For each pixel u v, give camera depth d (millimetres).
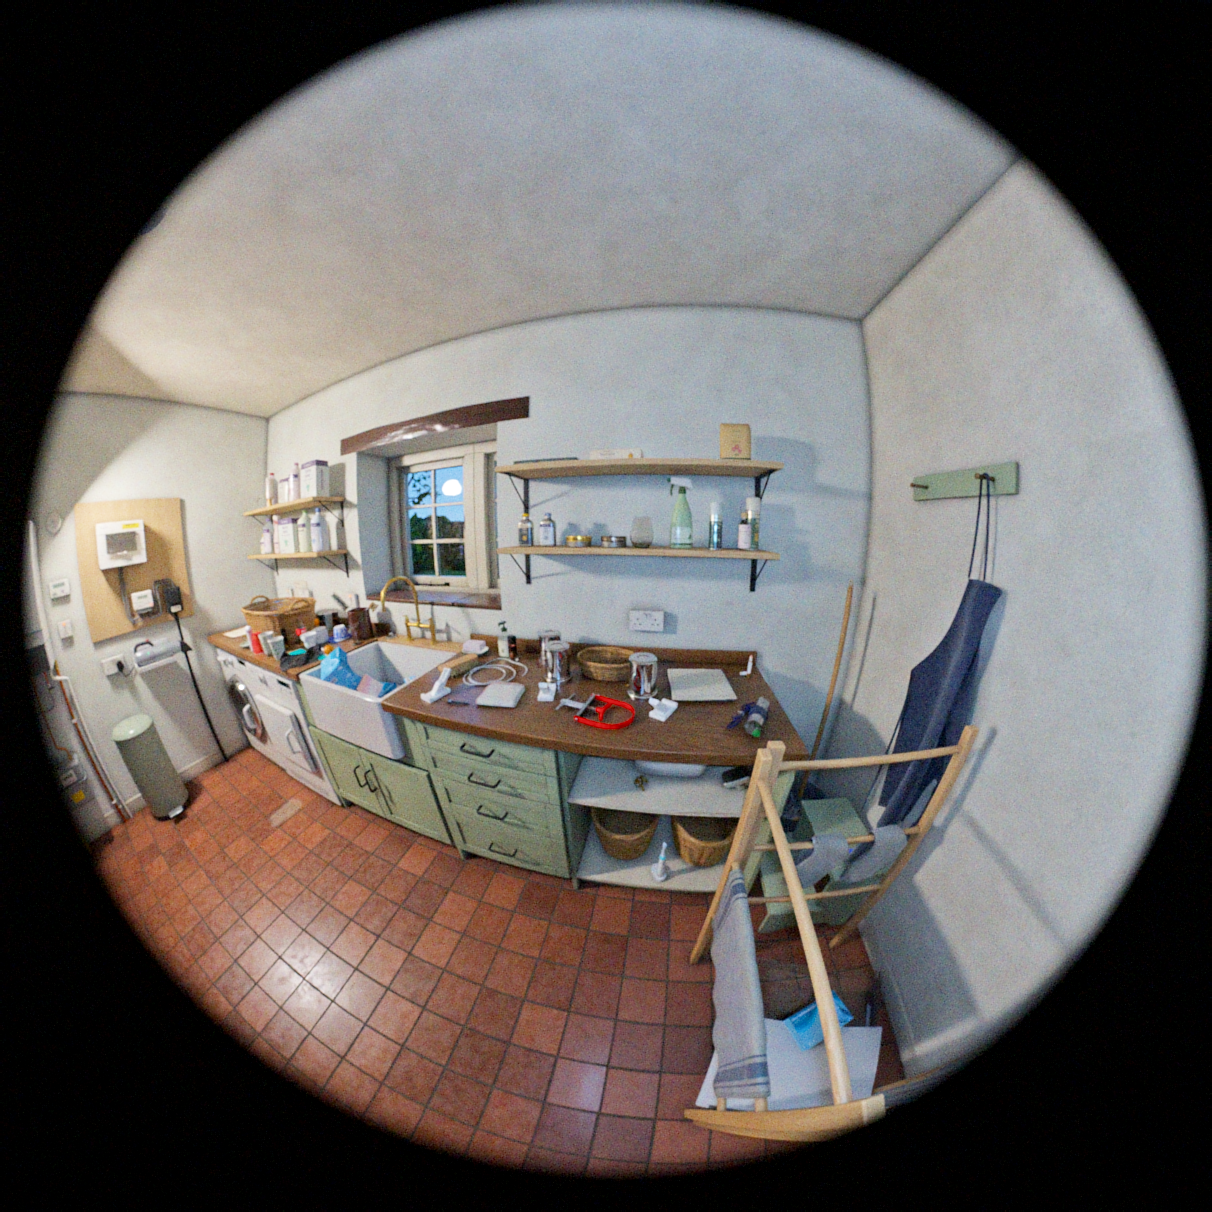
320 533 1439
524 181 486
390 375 1338
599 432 1249
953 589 685
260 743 1374
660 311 1102
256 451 1509
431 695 994
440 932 766
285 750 1191
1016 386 383
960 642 589
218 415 1154
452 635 1552
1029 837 282
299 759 1167
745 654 1310
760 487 1185
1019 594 456
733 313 1056
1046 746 322
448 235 632
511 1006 547
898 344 779
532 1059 379
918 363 710
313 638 1285
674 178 487
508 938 798
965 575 638
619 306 1105
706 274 876
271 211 282
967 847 442
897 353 798
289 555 1418
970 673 552
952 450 649
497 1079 293
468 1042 395
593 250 781
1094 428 211
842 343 1000
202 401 978
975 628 527
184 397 843
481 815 991
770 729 844
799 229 589
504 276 875
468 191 485
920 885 540
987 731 501
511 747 896
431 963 637
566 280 931
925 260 509
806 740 1358
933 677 713
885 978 453
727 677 1200
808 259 705
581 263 843
